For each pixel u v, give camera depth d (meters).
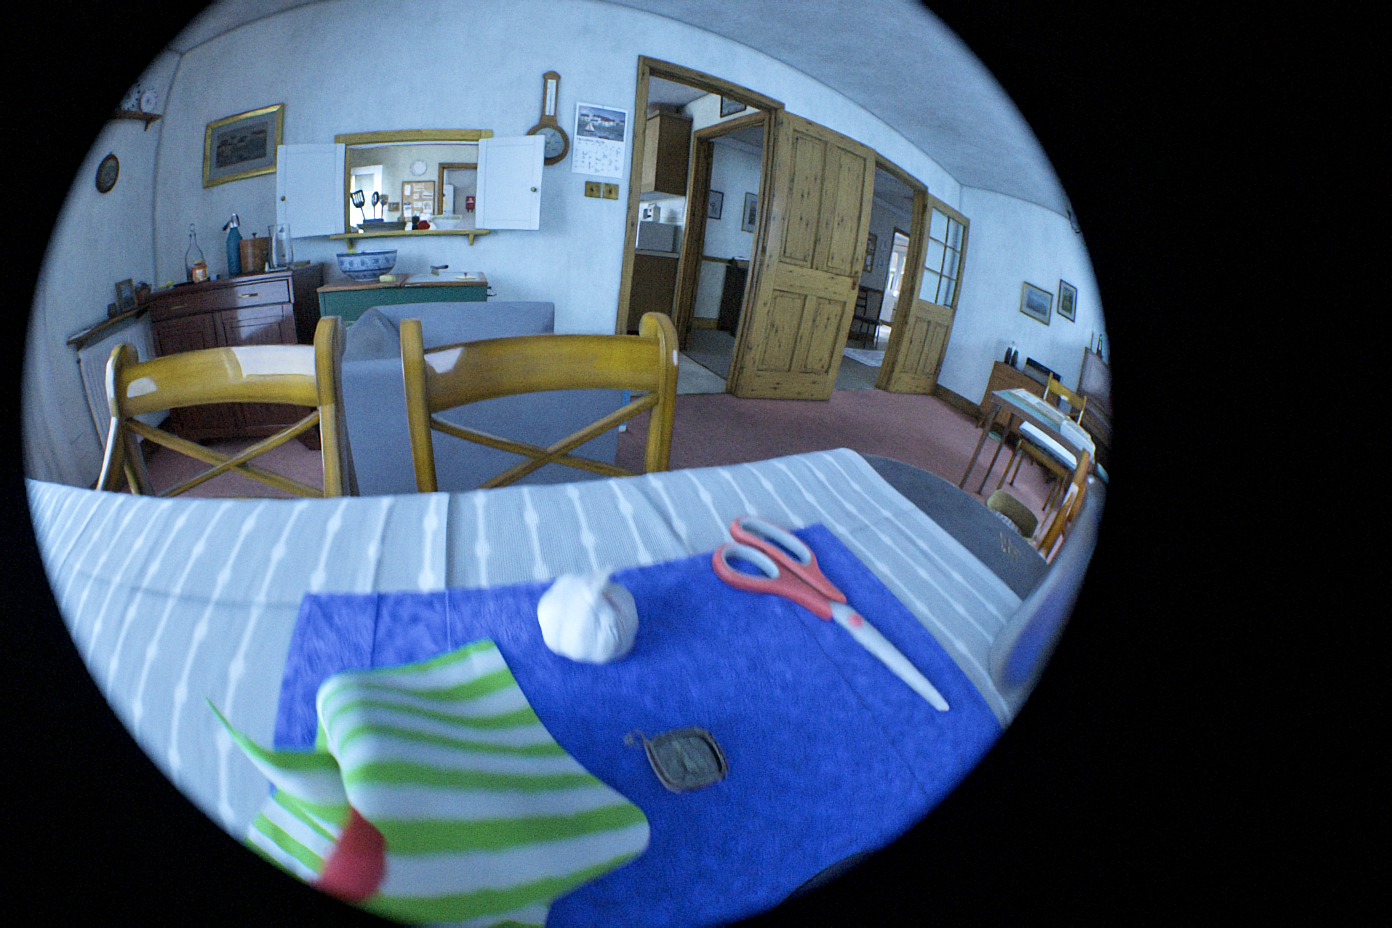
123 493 1.121
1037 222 1.559
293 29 1.081
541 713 0.157
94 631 0.101
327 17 1.114
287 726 0.122
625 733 0.148
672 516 0.303
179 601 0.166
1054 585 0.092
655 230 3.324
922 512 0.305
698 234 3.260
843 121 1.959
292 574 0.216
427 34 1.333
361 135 1.491
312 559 0.231
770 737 0.138
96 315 0.948
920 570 0.235
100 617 0.115
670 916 0.055
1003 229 2.046
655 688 0.171
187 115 1.080
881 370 3.194
